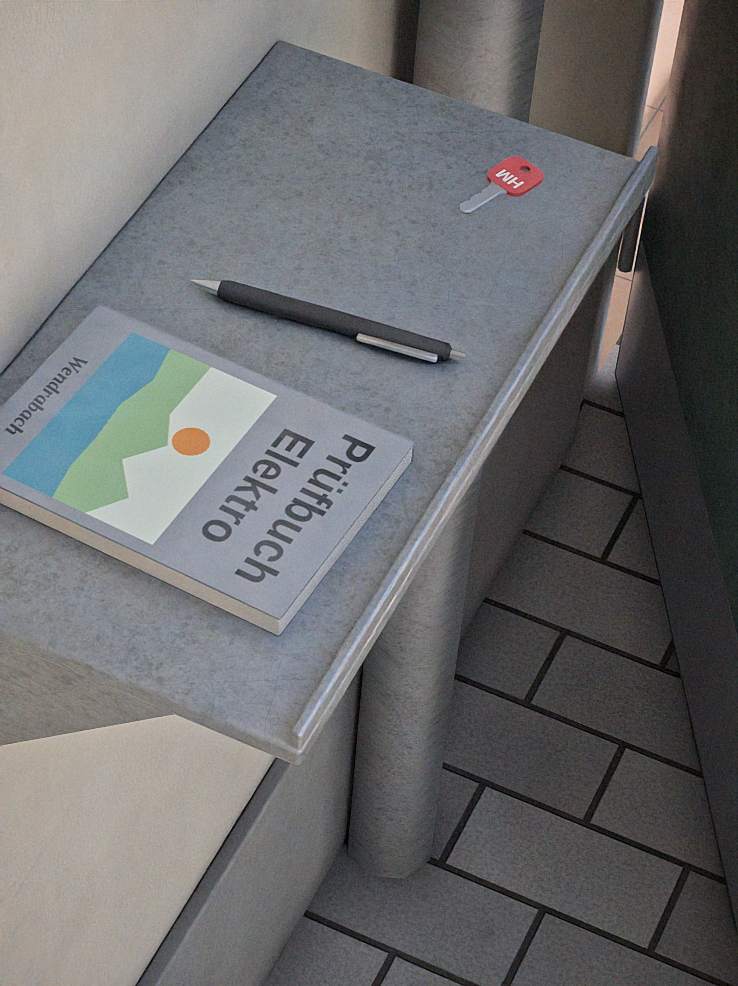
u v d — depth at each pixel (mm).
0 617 995
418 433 1080
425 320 1130
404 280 1148
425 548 1036
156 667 981
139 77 1119
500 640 2270
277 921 1965
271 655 989
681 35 2164
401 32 1468
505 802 2144
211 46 1189
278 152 1208
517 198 1194
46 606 1000
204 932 1753
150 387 1073
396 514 1046
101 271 1141
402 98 1242
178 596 1008
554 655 2262
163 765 1556
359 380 1101
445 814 2132
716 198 2052
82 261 1135
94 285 1134
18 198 1044
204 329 1118
